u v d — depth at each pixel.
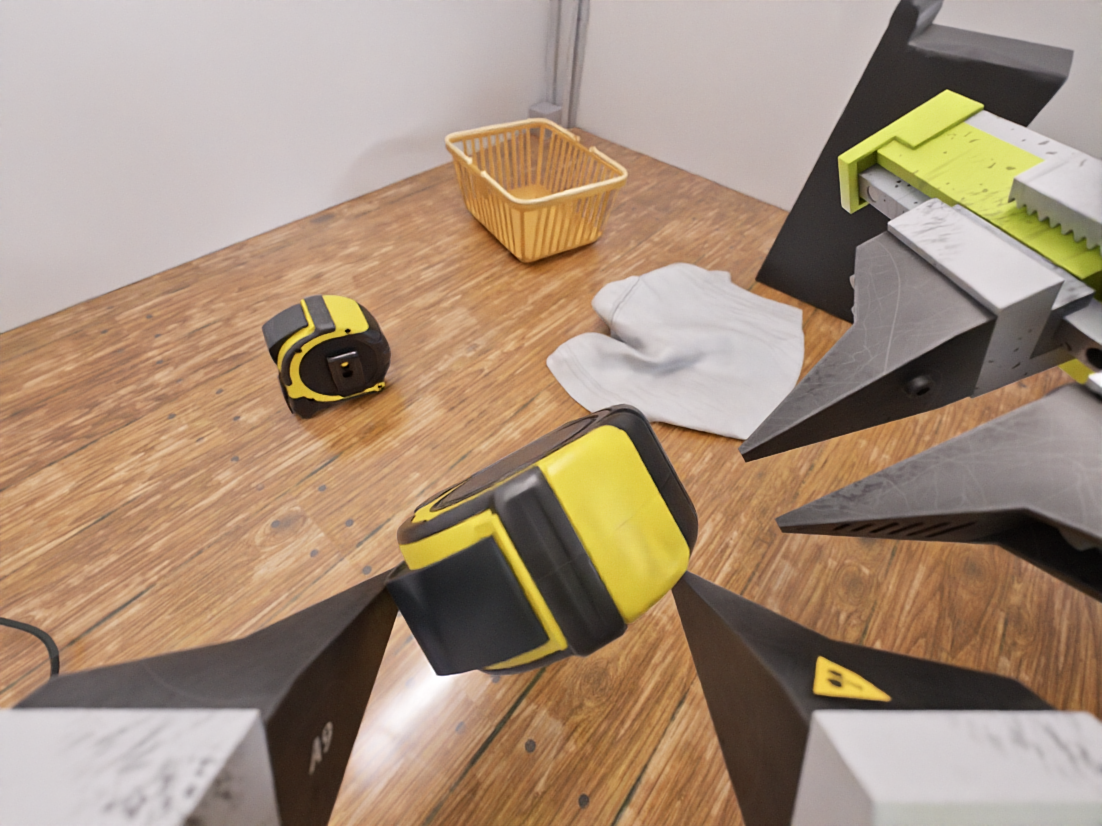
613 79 0.637
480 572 0.087
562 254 0.493
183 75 0.367
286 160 0.461
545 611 0.086
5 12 0.288
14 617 0.244
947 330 0.098
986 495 0.084
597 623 0.087
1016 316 0.095
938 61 0.304
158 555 0.268
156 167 0.387
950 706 0.062
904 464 0.096
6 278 0.355
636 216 0.554
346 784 0.209
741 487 0.322
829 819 0.055
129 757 0.052
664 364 0.362
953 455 0.090
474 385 0.367
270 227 0.486
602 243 0.511
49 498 0.286
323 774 0.075
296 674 0.067
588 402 0.357
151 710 0.060
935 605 0.278
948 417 0.376
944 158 0.126
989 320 0.094
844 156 0.144
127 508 0.285
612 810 0.209
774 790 0.067
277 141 0.445
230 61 0.385
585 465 0.090
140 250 0.411
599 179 0.611
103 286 0.405
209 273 0.436
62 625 0.243
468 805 0.207
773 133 0.547
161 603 0.252
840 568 0.289
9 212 0.337
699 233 0.538
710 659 0.093
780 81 0.513
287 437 0.325
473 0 0.516
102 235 0.385
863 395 0.110
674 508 0.101
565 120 0.692
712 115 0.579
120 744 0.053
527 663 0.092
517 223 0.521
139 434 0.319
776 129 0.542
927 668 0.069
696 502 0.312
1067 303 0.094
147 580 0.259
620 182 0.440
